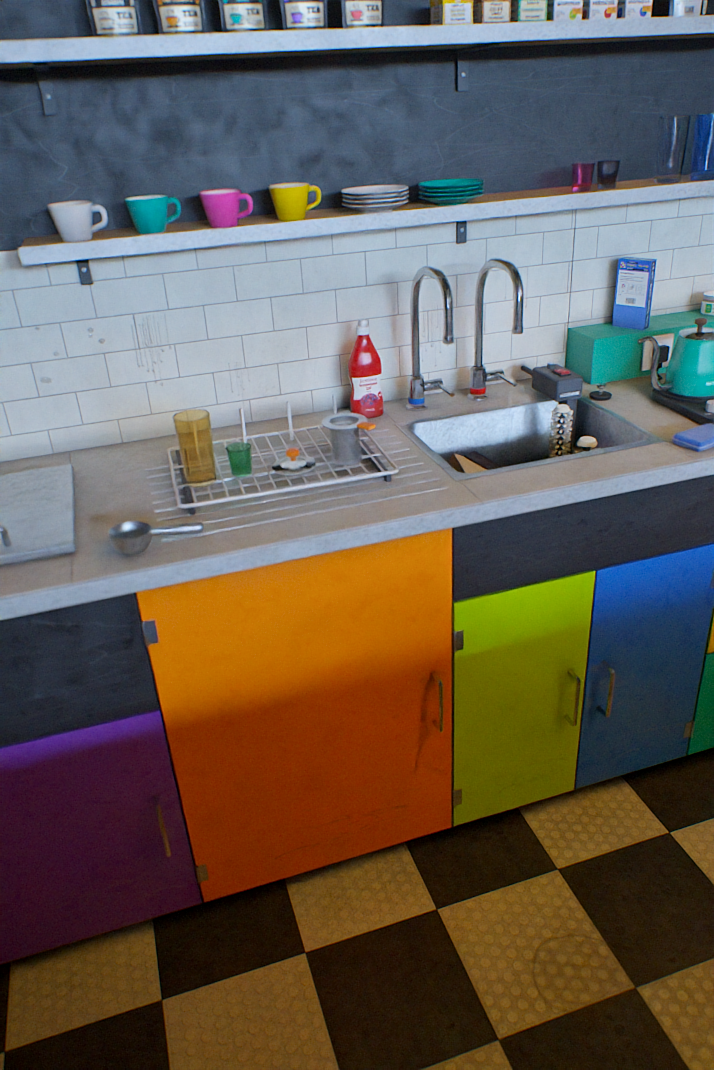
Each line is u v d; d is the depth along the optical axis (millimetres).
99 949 1742
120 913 1670
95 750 1473
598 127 1868
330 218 1564
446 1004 1597
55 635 1347
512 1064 1492
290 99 1644
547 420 1951
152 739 1501
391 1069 1495
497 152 1821
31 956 1735
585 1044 1516
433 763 1763
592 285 2034
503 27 1528
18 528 1432
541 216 1912
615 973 1634
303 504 1504
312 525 1428
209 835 1652
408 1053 1519
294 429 1788
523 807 2025
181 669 1453
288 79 1627
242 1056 1530
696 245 2076
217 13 1540
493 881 1840
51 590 1287
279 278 1787
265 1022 1584
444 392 2029
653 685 1876
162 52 1377
